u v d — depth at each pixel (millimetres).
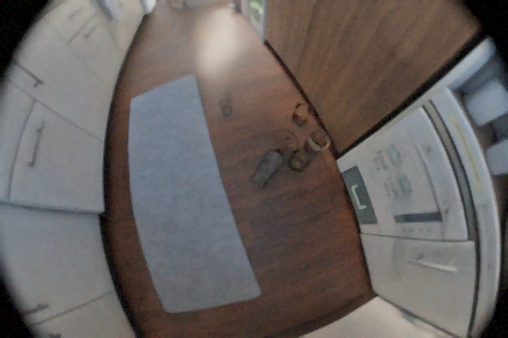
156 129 657
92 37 389
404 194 272
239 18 955
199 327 456
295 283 514
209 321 466
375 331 282
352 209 584
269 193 597
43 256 179
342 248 546
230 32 879
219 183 600
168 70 771
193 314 471
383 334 253
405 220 338
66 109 324
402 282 310
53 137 271
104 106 569
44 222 219
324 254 541
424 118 193
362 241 515
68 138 343
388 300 381
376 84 290
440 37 92
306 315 477
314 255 541
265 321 472
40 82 166
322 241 554
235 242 549
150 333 426
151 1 1067
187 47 834
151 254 523
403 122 247
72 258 283
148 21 1055
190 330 449
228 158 628
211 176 606
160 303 475
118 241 531
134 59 834
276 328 463
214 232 556
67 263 256
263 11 606
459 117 122
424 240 242
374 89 303
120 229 545
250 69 759
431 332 148
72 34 251
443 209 173
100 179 501
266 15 605
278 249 547
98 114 523
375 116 338
